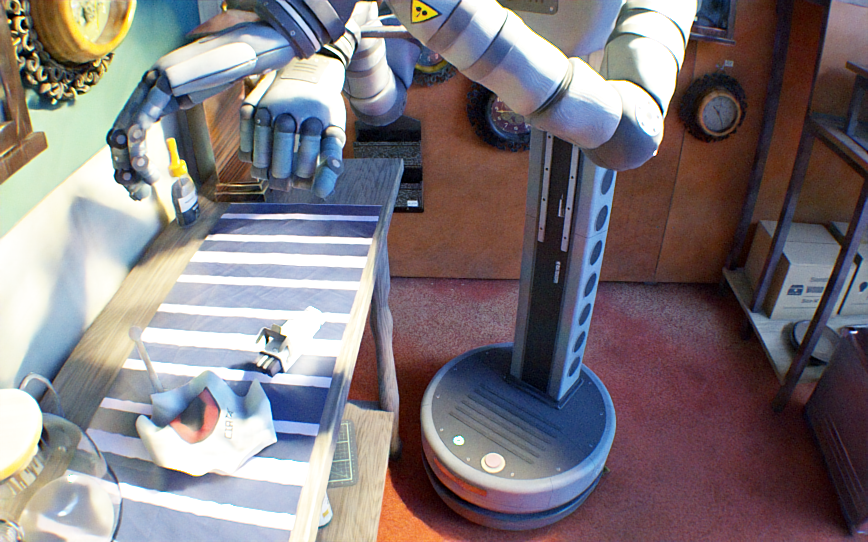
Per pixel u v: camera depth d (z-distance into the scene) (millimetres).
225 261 695
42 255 521
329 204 815
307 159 431
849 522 1012
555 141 901
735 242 1718
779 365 1380
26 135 357
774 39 1347
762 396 1437
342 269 675
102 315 608
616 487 1244
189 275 672
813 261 1428
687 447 1322
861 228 1016
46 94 465
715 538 1084
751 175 1583
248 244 729
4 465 275
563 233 972
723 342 1646
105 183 643
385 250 989
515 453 1096
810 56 1353
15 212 457
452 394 1241
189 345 563
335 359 546
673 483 1234
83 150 572
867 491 970
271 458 445
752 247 1684
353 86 637
